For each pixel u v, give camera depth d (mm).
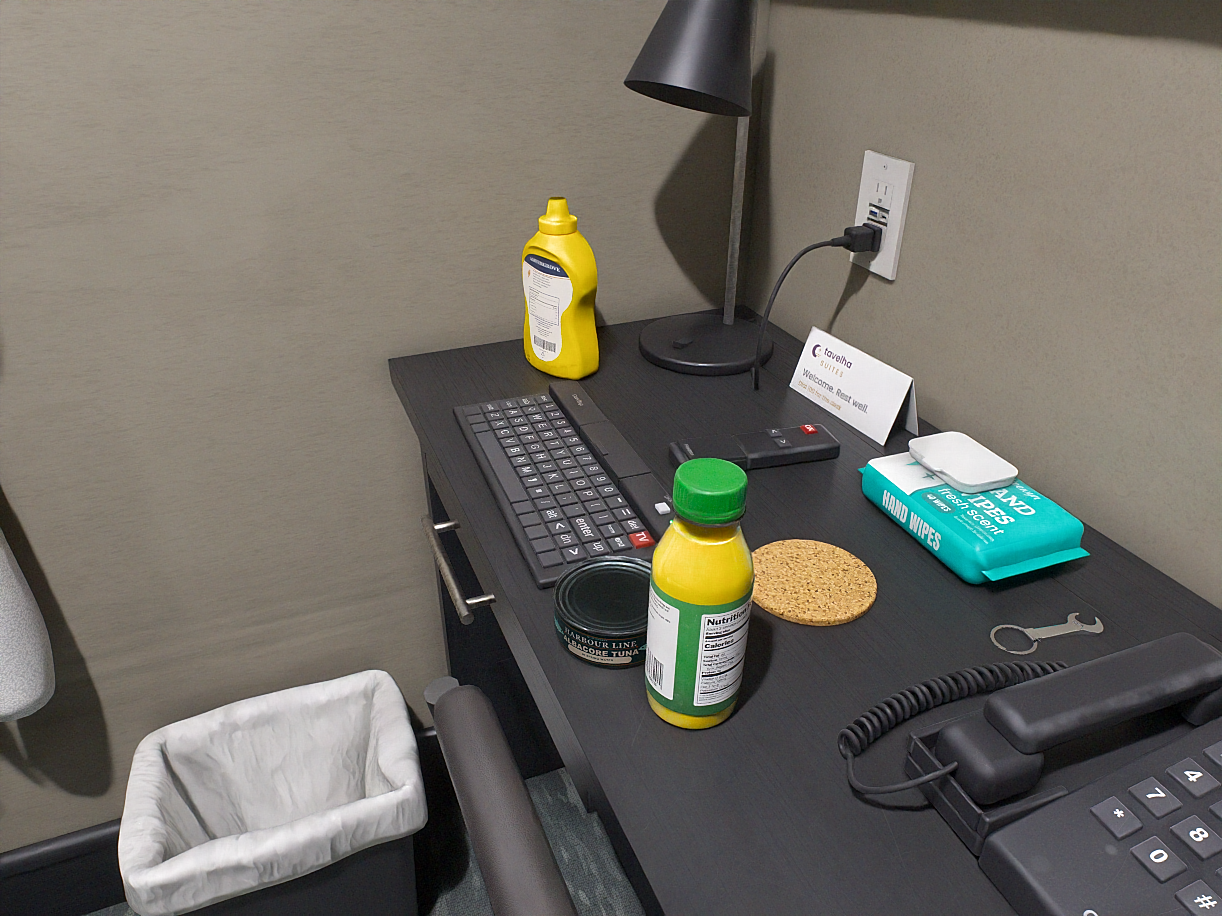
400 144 933
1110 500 720
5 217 829
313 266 957
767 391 962
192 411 981
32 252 851
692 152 1065
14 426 918
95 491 981
